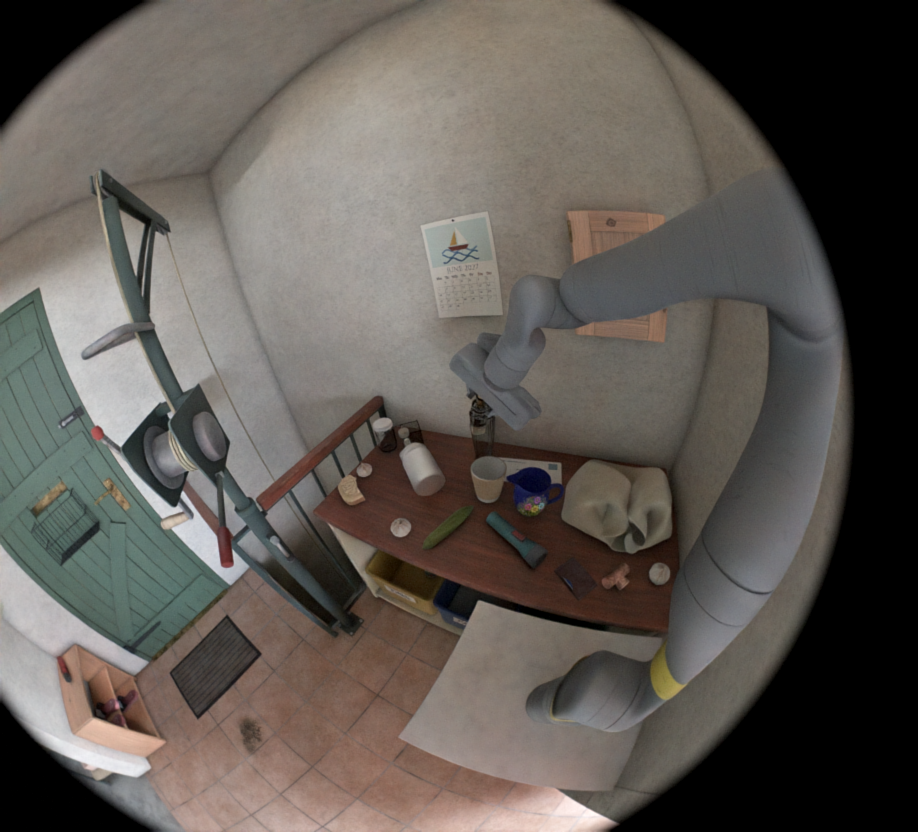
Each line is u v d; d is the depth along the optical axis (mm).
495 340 468
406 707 746
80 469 781
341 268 948
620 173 317
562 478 728
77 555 712
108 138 317
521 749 200
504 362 402
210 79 343
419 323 899
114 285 818
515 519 667
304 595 2027
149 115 353
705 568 75
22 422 520
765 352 145
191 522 1276
